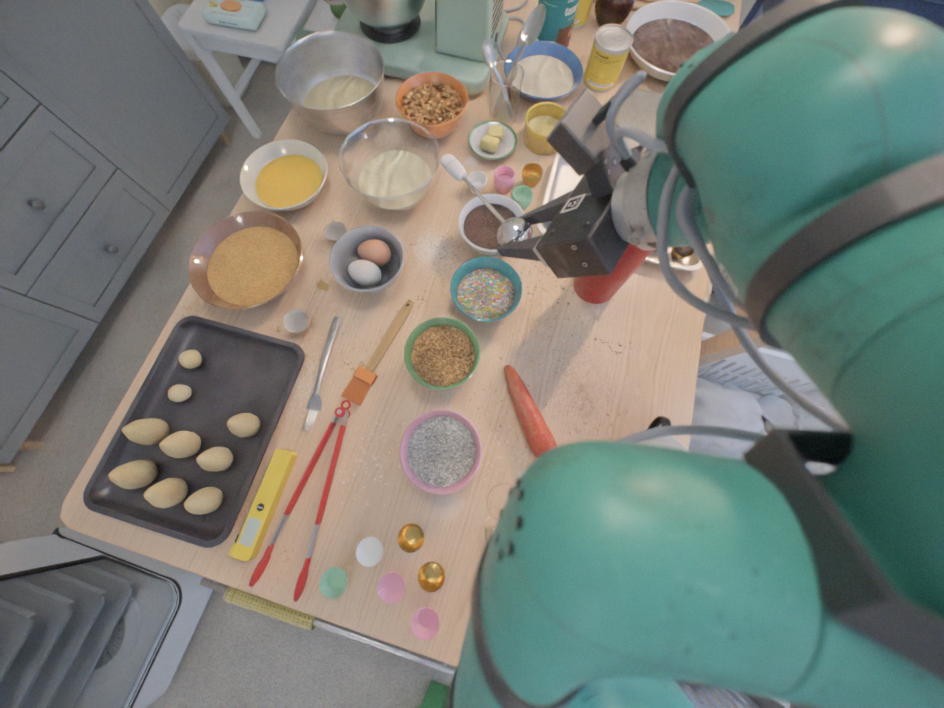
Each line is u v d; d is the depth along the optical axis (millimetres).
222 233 602
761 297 147
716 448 1139
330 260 562
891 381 96
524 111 726
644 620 100
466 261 567
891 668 95
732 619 98
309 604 477
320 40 661
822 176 124
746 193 142
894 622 86
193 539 480
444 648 464
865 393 103
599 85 729
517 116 722
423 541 483
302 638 1099
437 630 454
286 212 653
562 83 719
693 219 226
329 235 627
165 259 1472
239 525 504
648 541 104
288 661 1082
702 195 167
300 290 609
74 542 993
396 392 560
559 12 695
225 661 1081
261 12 1208
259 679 1068
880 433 99
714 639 98
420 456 497
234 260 594
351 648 1092
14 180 980
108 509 490
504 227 419
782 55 134
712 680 105
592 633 104
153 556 492
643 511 108
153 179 1325
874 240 111
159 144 1311
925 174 105
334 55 684
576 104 257
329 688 1063
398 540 483
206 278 584
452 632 469
